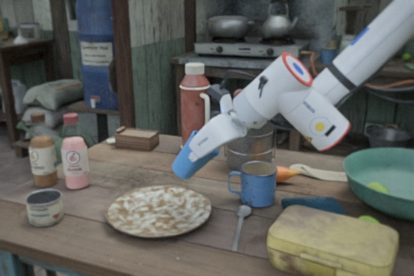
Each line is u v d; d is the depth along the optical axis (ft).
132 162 4.192
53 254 2.768
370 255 2.287
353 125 9.802
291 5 9.517
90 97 10.142
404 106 9.270
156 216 3.172
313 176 3.795
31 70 12.947
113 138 4.867
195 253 2.743
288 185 3.670
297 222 2.614
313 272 2.417
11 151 11.367
